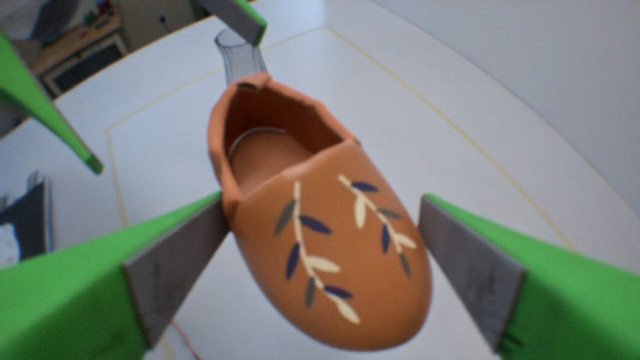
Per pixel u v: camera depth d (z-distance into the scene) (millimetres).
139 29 1747
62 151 549
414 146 514
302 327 88
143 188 484
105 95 648
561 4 382
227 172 96
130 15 1627
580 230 406
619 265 361
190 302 378
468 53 653
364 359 335
